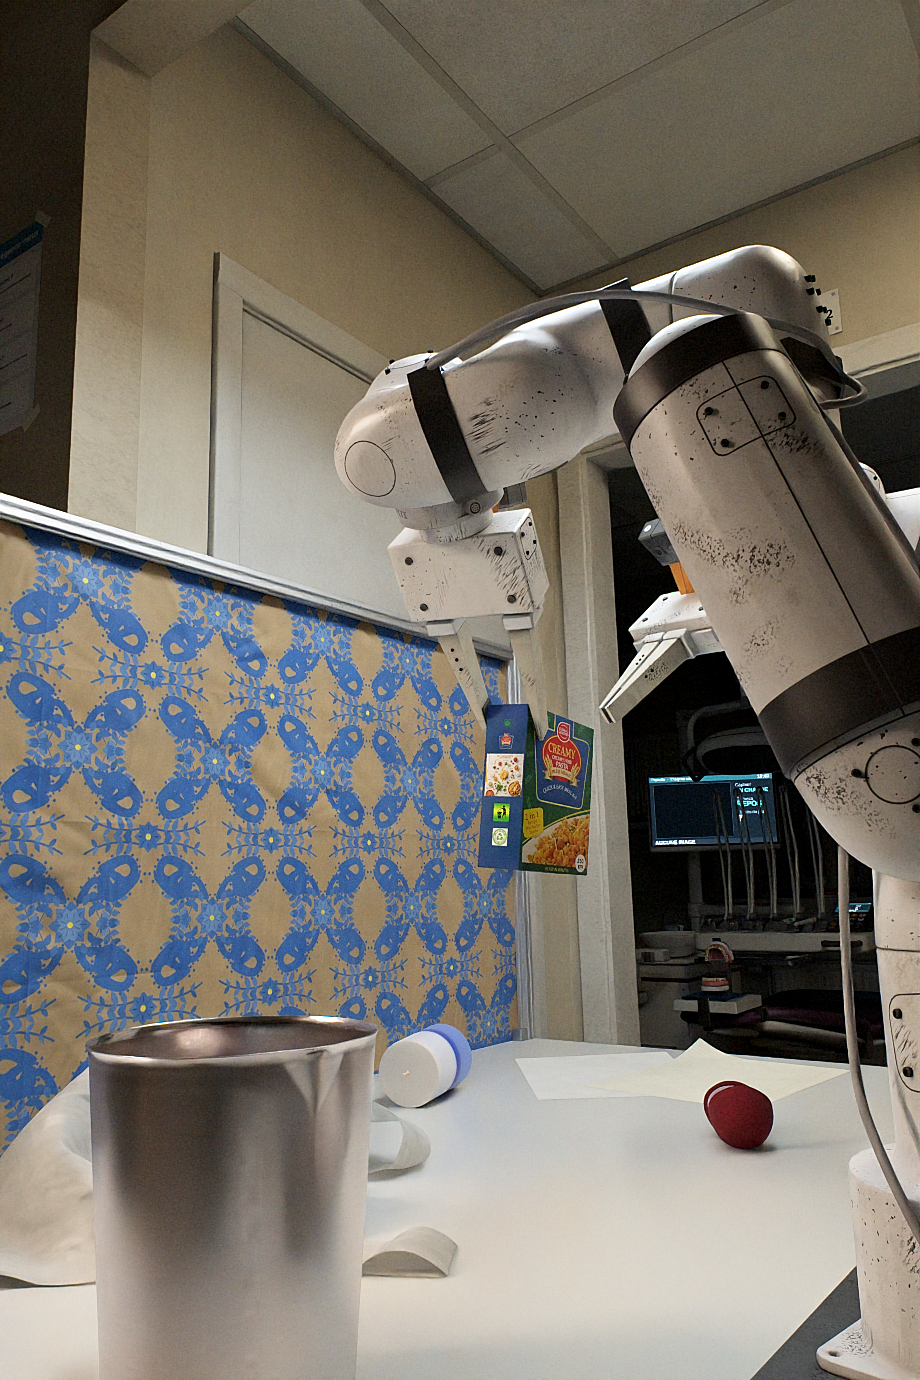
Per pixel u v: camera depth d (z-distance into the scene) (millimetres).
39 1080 971
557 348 583
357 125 1812
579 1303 595
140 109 1417
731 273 542
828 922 3227
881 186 1923
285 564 1544
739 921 3393
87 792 1053
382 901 1395
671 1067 1326
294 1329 433
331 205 1750
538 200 2028
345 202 1784
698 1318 570
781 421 418
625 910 2096
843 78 1737
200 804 1168
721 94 1765
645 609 5116
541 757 810
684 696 5325
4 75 1493
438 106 1777
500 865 780
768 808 3994
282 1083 442
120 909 1066
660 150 1897
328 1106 455
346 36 1626
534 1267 652
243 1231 428
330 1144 454
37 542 1046
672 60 1687
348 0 1560
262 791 1247
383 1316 583
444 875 1513
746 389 427
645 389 455
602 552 2229
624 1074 1290
